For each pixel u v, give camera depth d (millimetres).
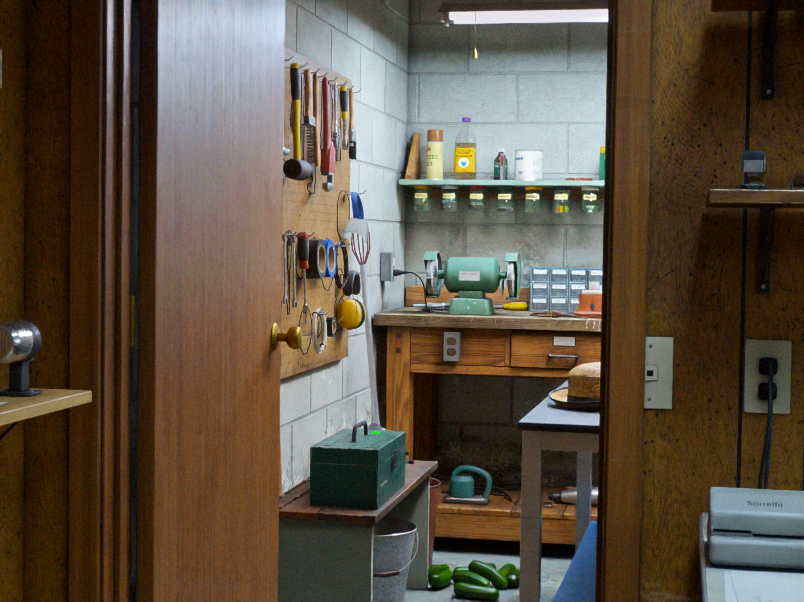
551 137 5543
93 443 2372
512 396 5618
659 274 2182
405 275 5683
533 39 5542
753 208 2150
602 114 5499
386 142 5270
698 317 2173
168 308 2549
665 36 2166
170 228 2550
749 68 2145
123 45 2393
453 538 5364
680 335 2179
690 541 2189
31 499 2411
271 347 3237
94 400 2368
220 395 2866
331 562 3744
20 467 2399
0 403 2066
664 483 2193
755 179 2027
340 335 4522
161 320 2514
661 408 2185
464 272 5081
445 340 5029
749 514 1776
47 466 2402
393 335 5109
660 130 2173
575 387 3540
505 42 5564
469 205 5452
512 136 5574
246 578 3080
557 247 5555
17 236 2369
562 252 5552
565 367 4975
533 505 3270
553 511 5058
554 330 5408
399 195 5537
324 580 3750
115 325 2414
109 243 2380
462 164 5472
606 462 2210
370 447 3785
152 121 2472
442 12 4819
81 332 2368
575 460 5573
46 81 2375
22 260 2389
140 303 2489
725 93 2151
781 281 2146
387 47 5248
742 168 1919
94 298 2361
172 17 2534
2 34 2300
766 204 1936
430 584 4554
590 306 4984
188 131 2635
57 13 2366
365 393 5020
